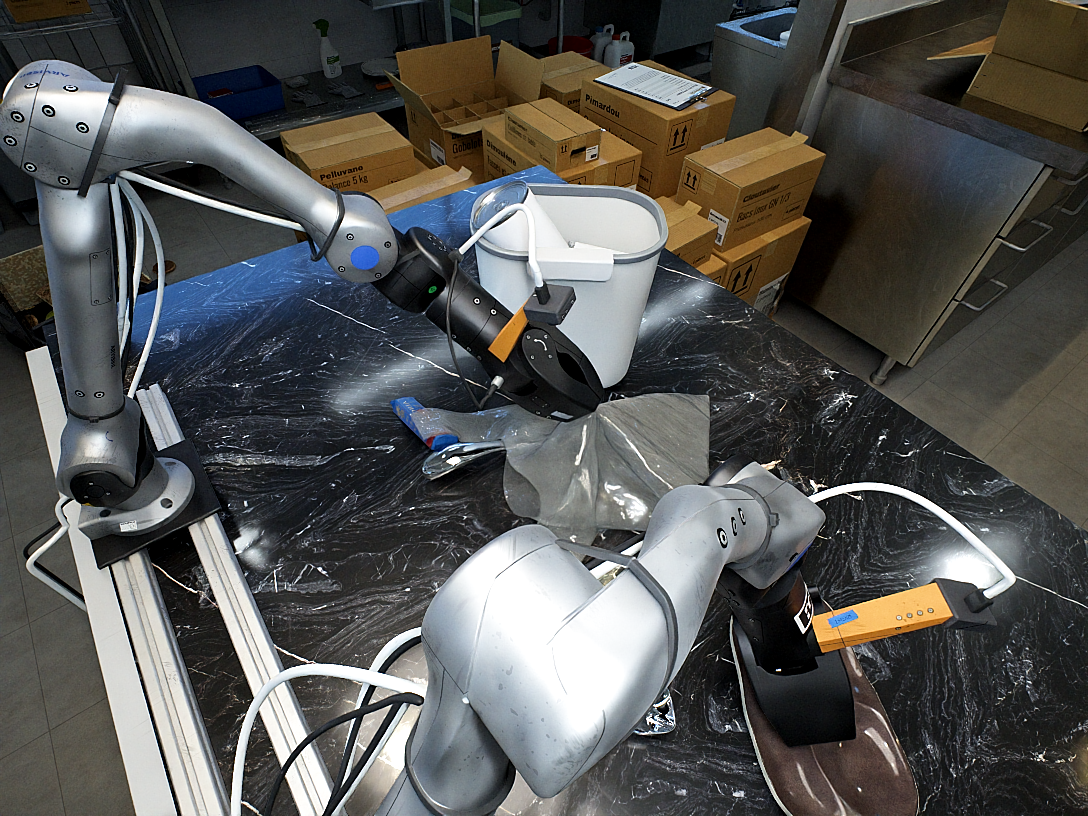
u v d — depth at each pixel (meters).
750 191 1.550
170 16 2.824
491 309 0.615
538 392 0.645
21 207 2.438
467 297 0.604
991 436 1.954
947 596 0.452
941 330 1.837
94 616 0.649
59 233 0.455
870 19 1.669
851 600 0.686
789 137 1.721
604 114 1.822
